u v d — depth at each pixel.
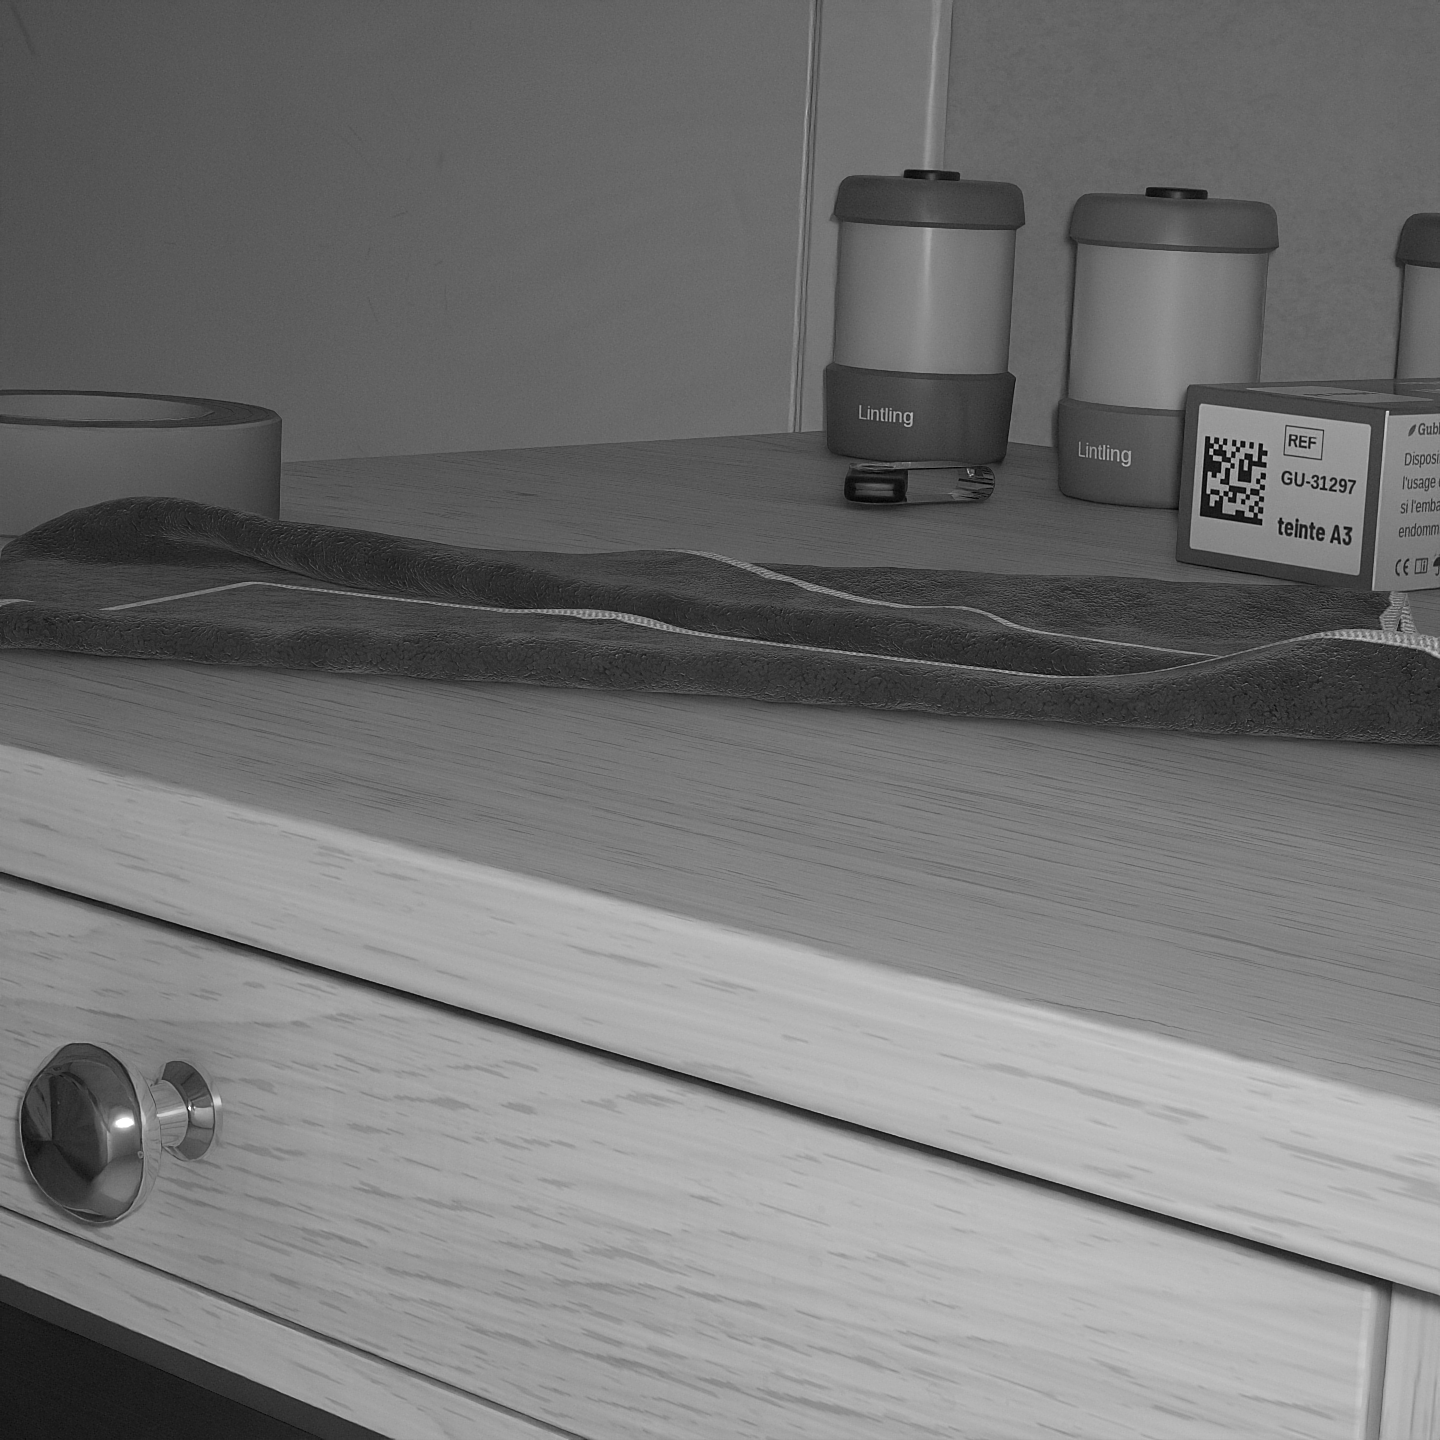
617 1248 0.603
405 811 0.601
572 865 0.565
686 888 0.553
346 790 0.616
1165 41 1.269
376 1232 0.644
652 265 1.446
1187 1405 0.525
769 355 1.408
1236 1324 0.518
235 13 1.603
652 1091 0.594
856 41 1.346
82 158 1.687
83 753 0.638
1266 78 1.242
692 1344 0.593
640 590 0.799
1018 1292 0.545
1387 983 0.513
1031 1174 0.494
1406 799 0.655
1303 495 0.954
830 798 0.630
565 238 1.477
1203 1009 0.493
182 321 1.649
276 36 1.586
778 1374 0.581
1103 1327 0.534
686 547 0.970
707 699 0.727
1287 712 0.706
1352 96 1.219
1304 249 1.239
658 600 0.796
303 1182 0.657
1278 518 0.961
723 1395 0.589
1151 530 1.064
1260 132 1.246
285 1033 0.656
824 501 1.098
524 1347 0.621
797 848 0.587
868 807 0.624
